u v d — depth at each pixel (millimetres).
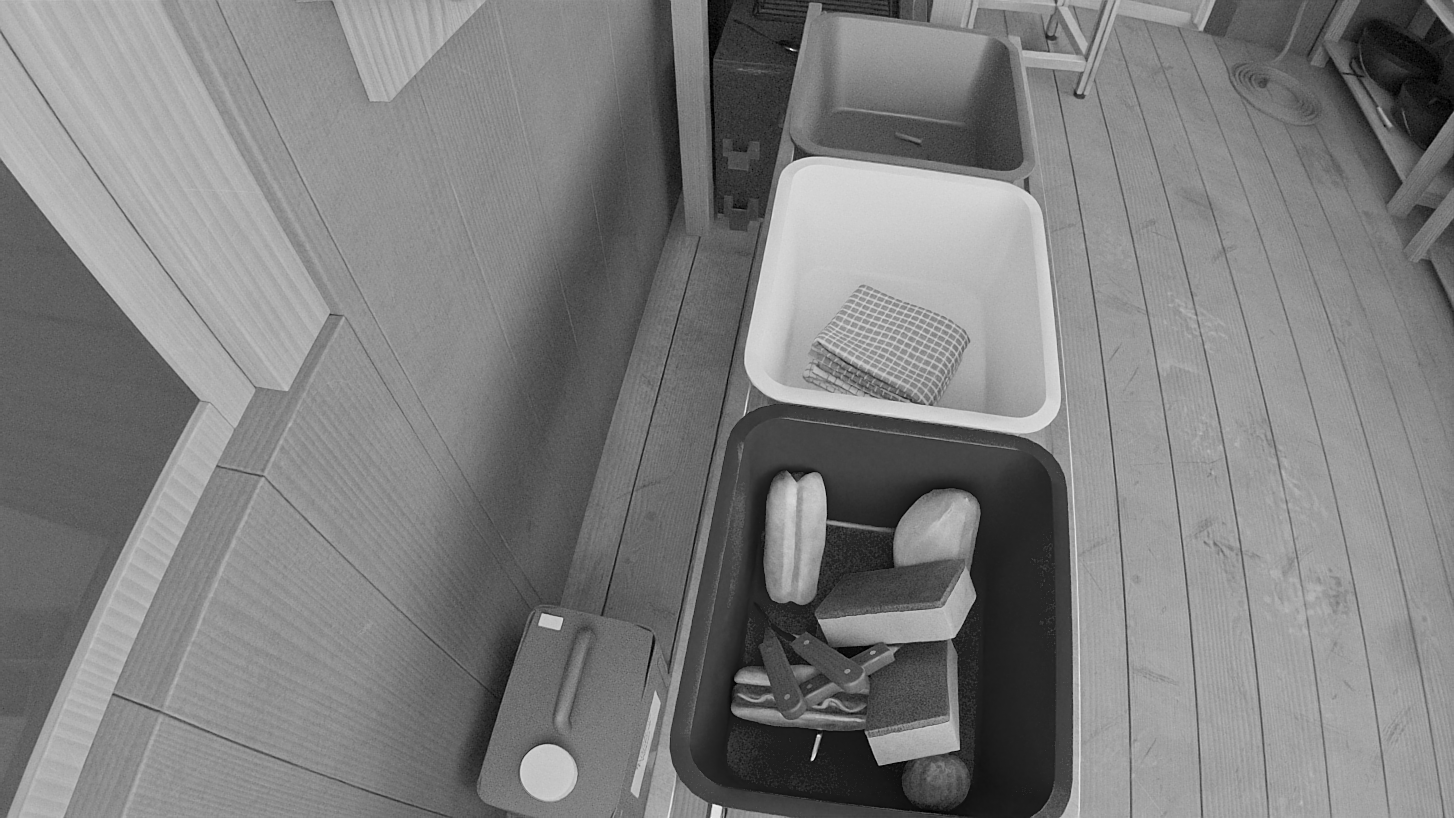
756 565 920
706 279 1870
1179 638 1384
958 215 1067
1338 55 2389
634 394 1690
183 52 422
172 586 506
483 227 902
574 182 1199
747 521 855
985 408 1039
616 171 1419
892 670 763
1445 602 1394
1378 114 2172
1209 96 2371
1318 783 1214
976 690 837
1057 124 2235
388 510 765
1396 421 1654
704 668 688
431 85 722
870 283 1162
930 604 742
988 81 1291
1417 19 2280
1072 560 739
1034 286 938
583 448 1465
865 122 1378
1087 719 1308
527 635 1083
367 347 689
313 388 612
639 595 1446
